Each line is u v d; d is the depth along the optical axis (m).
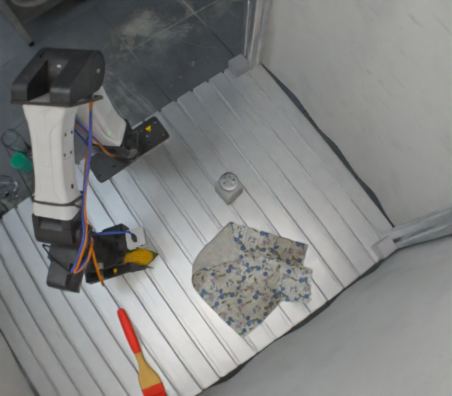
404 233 0.765
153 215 0.883
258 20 0.773
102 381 0.802
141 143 0.910
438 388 0.267
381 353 0.411
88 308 0.837
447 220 0.602
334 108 0.808
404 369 0.337
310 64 0.791
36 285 0.854
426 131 0.591
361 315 0.603
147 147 0.908
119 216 0.883
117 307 0.838
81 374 0.804
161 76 1.928
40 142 0.510
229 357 0.815
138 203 0.889
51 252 0.624
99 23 2.007
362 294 0.703
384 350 0.413
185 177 0.915
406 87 0.574
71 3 2.044
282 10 0.732
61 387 0.797
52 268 0.616
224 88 0.953
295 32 0.752
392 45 0.539
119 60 1.951
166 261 0.872
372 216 0.882
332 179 0.903
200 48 1.964
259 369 0.685
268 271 0.852
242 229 0.874
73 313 0.834
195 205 0.888
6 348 0.803
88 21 2.012
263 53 0.925
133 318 0.833
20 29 1.824
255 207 0.899
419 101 0.563
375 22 0.535
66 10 2.033
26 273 0.853
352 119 0.783
